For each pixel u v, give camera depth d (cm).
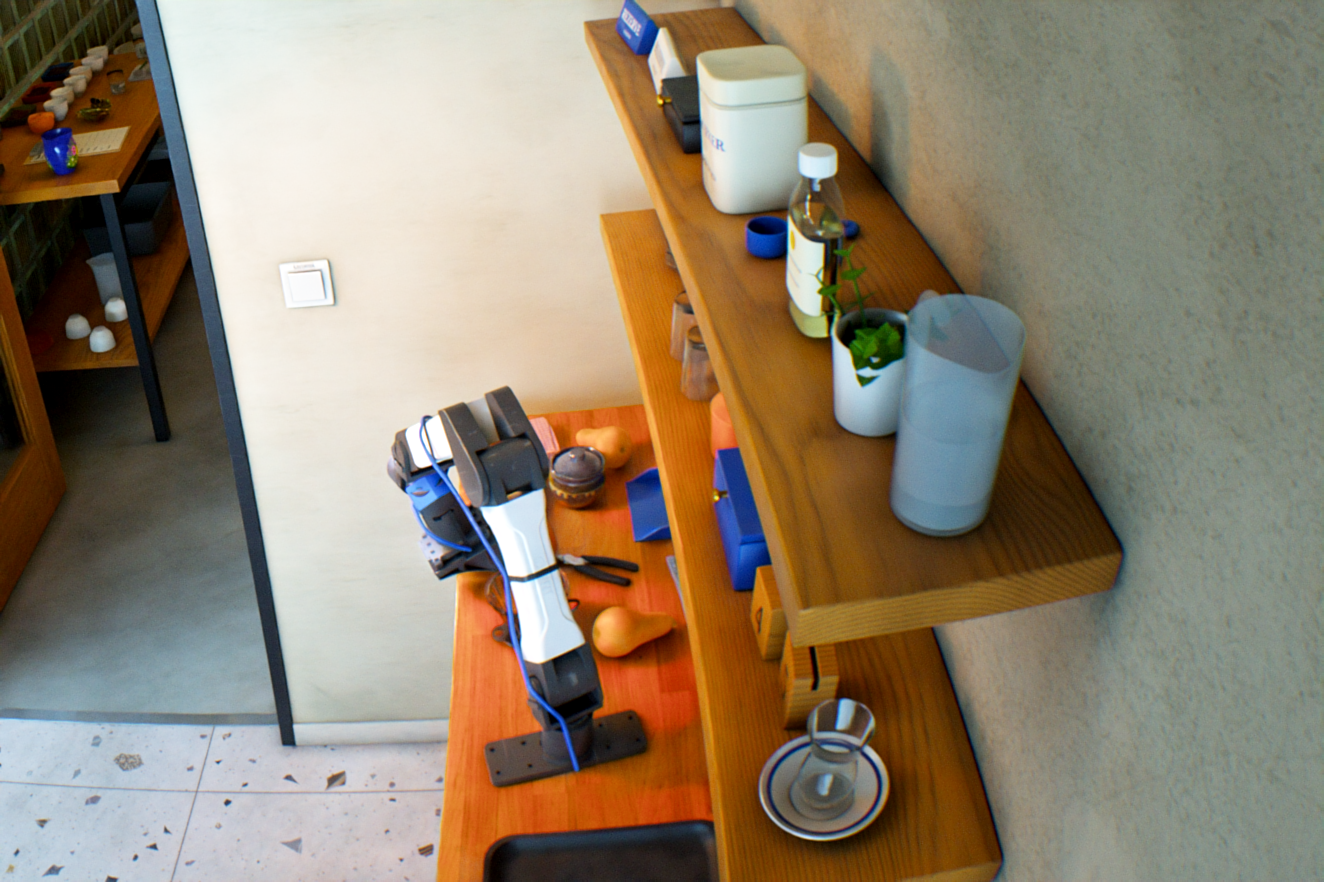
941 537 58.2
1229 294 38.7
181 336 450.5
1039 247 63.9
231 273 212.1
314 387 216.8
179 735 267.8
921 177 88.1
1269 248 34.6
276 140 199.6
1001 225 70.7
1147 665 45.0
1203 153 40.7
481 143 189.3
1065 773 53.7
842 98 110.3
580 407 202.8
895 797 71.2
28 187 363.8
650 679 135.9
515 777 128.1
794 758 78.2
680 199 108.3
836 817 71.9
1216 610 37.9
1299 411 31.7
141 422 402.1
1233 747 33.5
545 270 194.6
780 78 95.7
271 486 228.3
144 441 390.9
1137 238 49.2
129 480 372.4
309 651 243.2
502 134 187.5
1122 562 50.0
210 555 328.4
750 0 146.9
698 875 105.0
